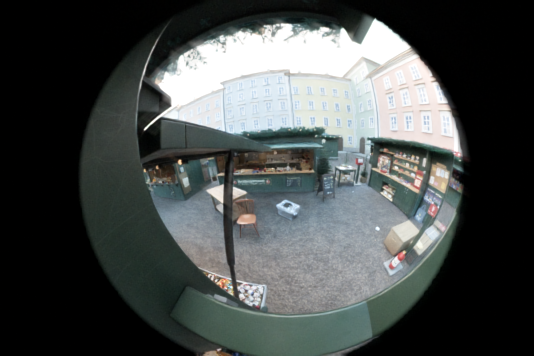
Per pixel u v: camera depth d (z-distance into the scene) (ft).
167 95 0.256
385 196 9.397
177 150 0.454
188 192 14.217
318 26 0.208
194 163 15.684
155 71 0.312
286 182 14.025
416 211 4.607
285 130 10.993
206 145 0.635
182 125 0.416
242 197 9.467
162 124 0.296
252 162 22.128
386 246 4.100
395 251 3.091
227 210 1.008
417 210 4.483
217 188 10.817
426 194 3.510
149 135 0.308
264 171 13.711
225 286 1.872
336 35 0.272
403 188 6.341
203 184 17.957
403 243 2.721
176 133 0.387
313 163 12.955
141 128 0.290
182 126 0.417
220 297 0.195
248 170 15.345
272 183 14.388
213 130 0.697
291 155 20.924
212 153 2.729
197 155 2.498
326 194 11.515
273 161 21.104
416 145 3.743
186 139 0.461
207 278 0.312
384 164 10.220
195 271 0.267
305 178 13.594
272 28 0.364
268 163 20.024
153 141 0.310
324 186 11.356
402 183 6.461
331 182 11.521
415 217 4.428
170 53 0.242
